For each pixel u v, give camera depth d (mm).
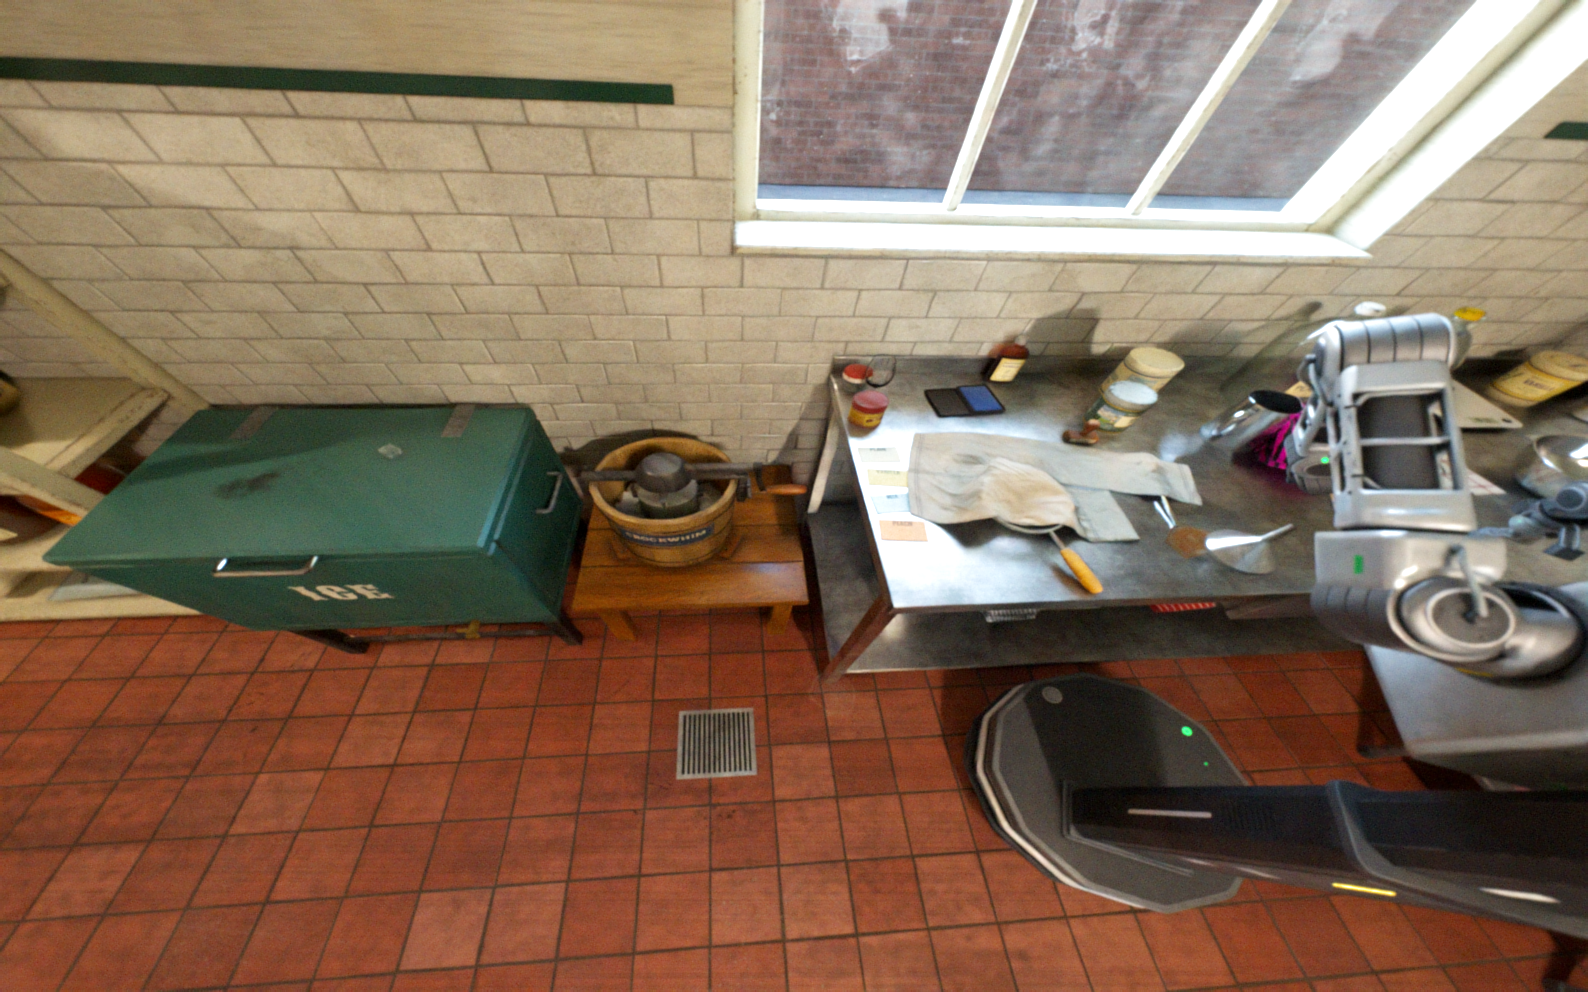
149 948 1105
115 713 1420
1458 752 537
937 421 1148
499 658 1571
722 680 1555
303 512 961
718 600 1268
